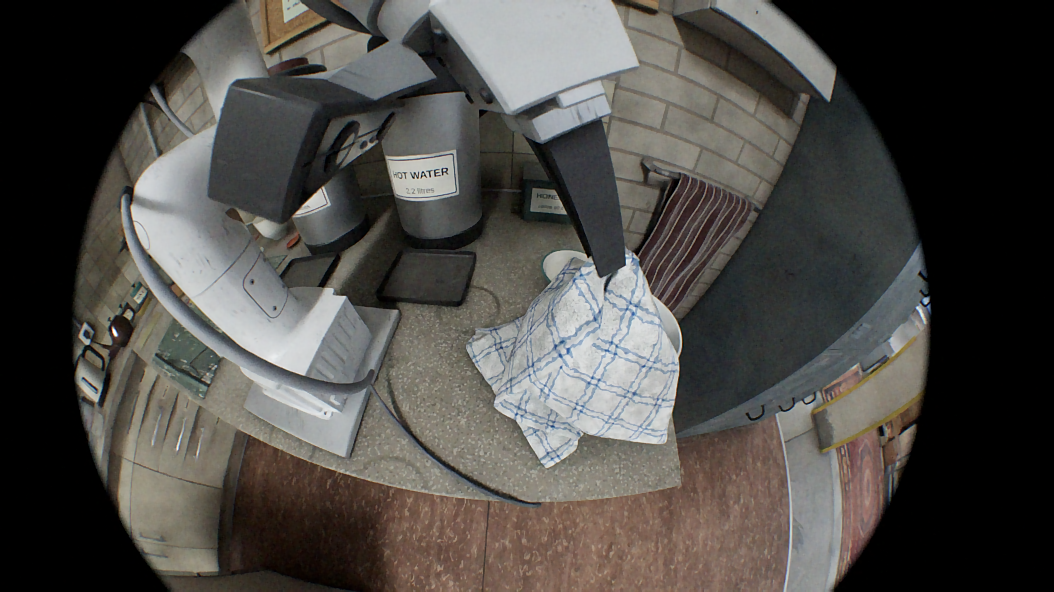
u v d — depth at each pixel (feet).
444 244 1.266
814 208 0.801
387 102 0.217
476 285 1.160
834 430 2.131
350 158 0.223
